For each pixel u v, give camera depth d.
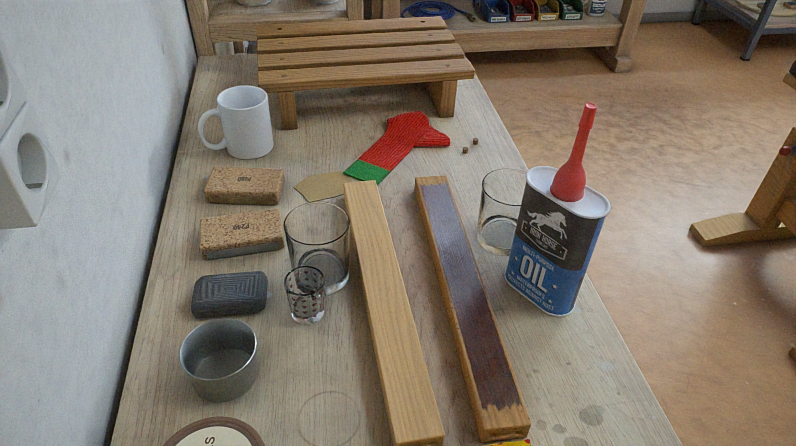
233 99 0.949
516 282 0.738
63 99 0.561
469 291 0.702
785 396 1.551
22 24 0.491
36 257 0.482
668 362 1.624
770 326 1.734
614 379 0.646
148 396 0.614
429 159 0.962
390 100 1.108
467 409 0.613
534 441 0.587
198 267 0.759
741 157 2.422
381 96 1.119
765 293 1.836
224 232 0.776
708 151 2.450
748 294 1.830
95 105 0.643
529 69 2.989
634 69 3.023
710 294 1.826
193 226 0.820
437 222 0.797
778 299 1.818
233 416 0.599
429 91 1.118
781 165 1.870
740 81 2.952
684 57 3.152
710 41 3.325
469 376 0.612
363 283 0.710
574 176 0.610
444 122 1.052
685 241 2.013
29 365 0.456
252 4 1.287
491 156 0.974
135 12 0.829
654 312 1.763
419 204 0.854
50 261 0.506
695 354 1.648
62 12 0.575
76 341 0.545
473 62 3.033
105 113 0.673
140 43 0.841
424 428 0.565
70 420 0.519
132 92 0.783
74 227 0.561
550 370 0.653
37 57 0.513
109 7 0.718
